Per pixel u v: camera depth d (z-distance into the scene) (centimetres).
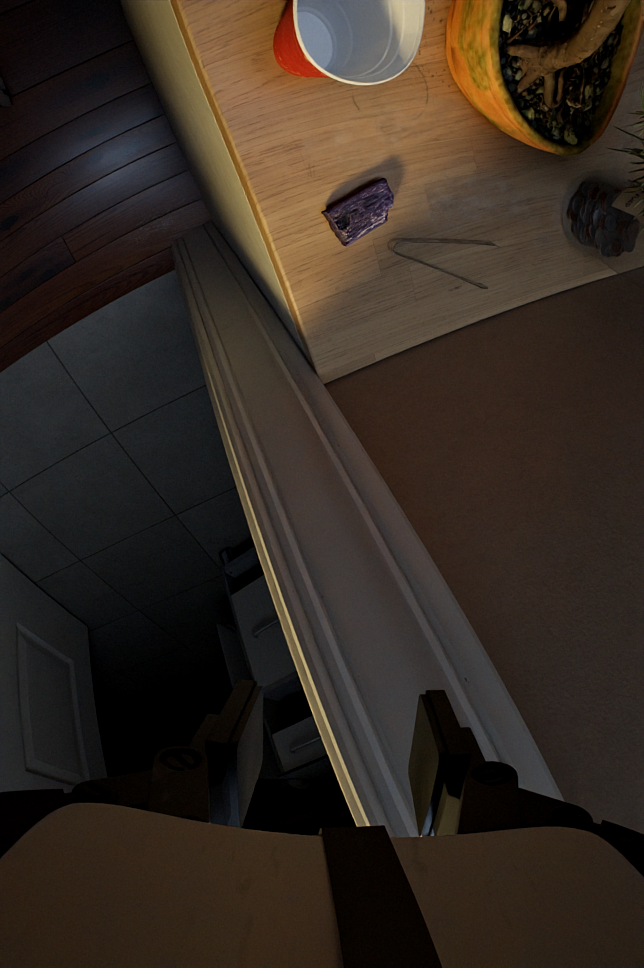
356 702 27.6
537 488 34.8
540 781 20.4
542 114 26.4
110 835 5.3
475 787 8.2
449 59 26.8
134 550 165.0
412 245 40.8
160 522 160.1
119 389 121.8
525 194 39.0
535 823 7.1
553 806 7.6
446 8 25.2
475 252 42.9
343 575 33.3
